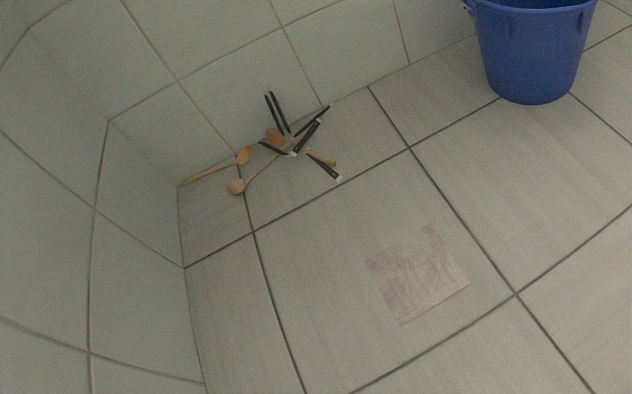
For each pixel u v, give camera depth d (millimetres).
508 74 623
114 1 405
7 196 230
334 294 476
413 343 424
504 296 454
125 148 506
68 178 338
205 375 397
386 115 697
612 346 390
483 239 512
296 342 431
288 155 635
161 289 424
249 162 656
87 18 391
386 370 403
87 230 334
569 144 605
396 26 712
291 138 682
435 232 526
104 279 323
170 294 439
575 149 596
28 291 209
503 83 652
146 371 304
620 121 623
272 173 633
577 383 368
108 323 292
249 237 547
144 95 505
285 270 505
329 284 487
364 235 535
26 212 249
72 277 275
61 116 366
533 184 563
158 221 510
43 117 328
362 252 517
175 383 336
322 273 499
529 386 374
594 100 663
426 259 499
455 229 528
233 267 512
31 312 201
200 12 492
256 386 390
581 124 629
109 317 298
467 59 779
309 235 543
